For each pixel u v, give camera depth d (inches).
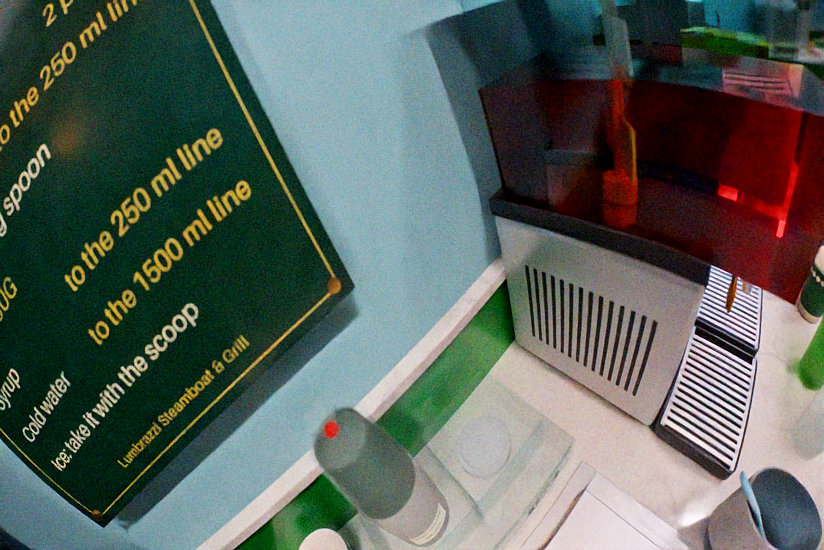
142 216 7.39
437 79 12.65
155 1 5.50
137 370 8.32
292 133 10.16
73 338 6.69
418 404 17.13
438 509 13.25
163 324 8.57
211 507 12.32
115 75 5.63
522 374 19.16
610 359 12.47
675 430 10.37
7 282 4.67
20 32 2.84
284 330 11.17
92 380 7.33
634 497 10.45
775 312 9.00
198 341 9.42
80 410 7.14
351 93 10.84
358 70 10.68
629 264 9.23
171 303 8.58
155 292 8.19
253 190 9.17
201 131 7.73
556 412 16.17
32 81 3.78
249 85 8.08
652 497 9.81
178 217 8.06
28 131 4.21
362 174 12.14
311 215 10.52
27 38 3.11
